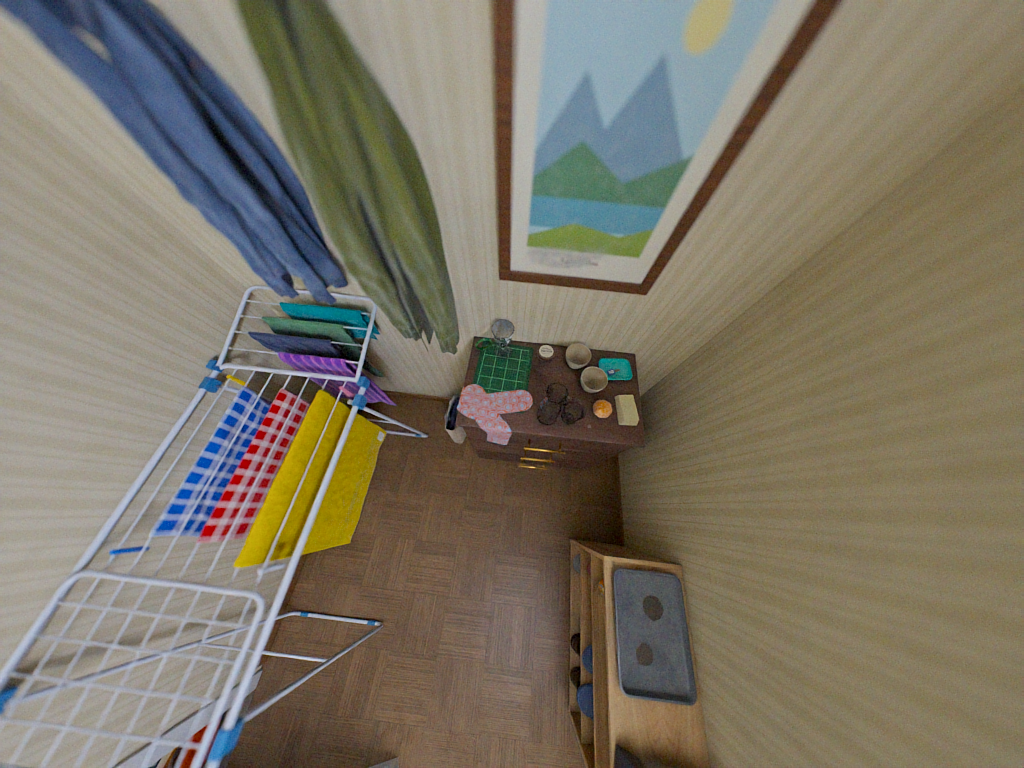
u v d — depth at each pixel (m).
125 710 0.761
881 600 0.451
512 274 0.746
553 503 1.543
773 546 0.640
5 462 0.539
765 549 0.658
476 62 0.408
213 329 0.873
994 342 0.370
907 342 0.454
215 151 0.426
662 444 1.160
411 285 0.699
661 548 1.085
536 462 1.496
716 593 0.790
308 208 0.644
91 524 0.660
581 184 0.533
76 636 0.656
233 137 0.472
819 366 0.584
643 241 0.627
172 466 0.728
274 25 0.307
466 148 0.509
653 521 1.164
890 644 0.436
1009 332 0.360
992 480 0.360
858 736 0.461
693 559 0.899
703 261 0.668
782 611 0.604
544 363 1.025
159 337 0.746
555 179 0.530
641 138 0.459
